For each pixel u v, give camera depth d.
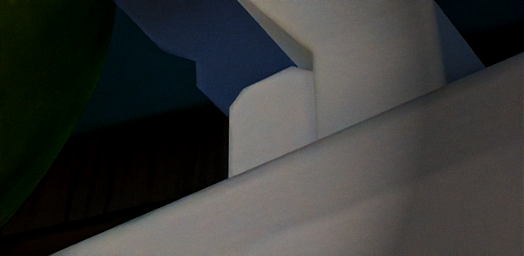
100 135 0.164
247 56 0.100
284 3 0.081
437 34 0.070
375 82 0.071
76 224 0.147
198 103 0.157
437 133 0.056
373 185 0.056
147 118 0.160
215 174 0.173
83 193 0.183
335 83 0.073
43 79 0.098
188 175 0.176
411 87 0.069
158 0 0.097
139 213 0.143
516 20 0.141
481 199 0.052
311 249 0.056
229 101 0.104
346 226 0.055
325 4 0.078
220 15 0.098
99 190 0.182
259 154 0.074
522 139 0.052
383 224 0.054
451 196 0.053
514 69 0.056
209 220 0.062
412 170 0.055
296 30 0.079
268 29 0.092
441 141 0.055
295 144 0.072
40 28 0.096
